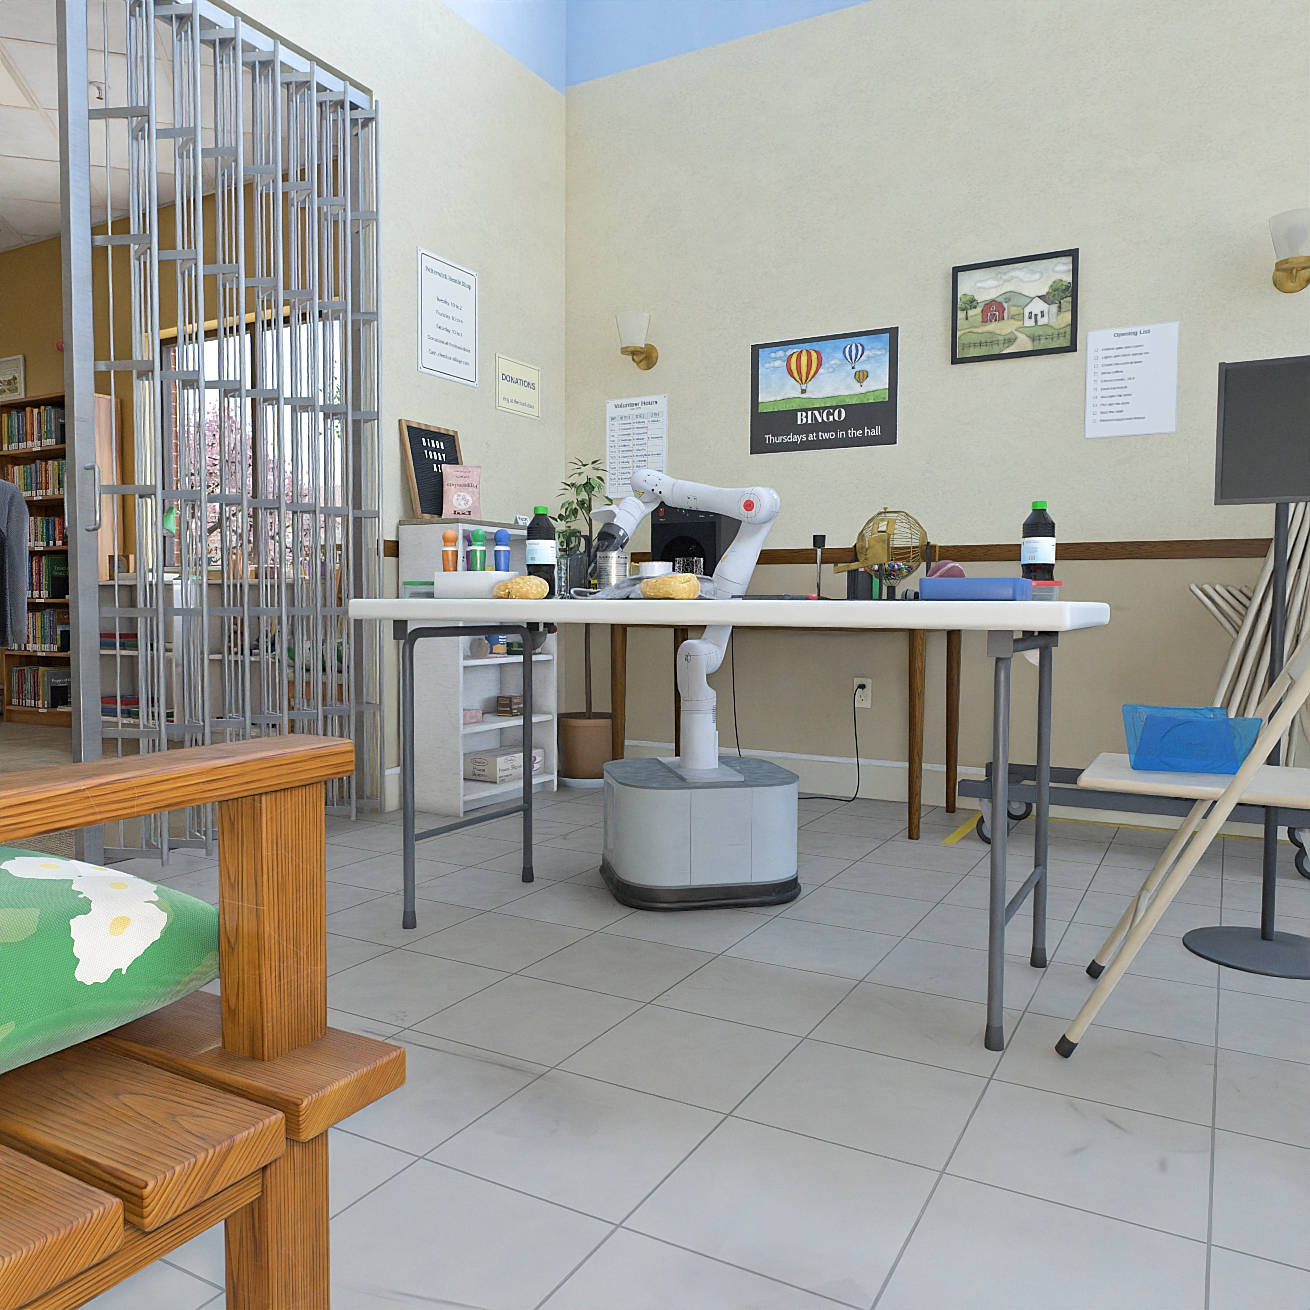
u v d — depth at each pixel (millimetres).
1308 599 2754
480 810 3658
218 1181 529
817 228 3941
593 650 4507
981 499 3688
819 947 2218
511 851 3058
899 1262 1157
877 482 3868
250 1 3045
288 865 637
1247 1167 1357
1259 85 3230
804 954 2173
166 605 5851
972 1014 1859
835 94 3886
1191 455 3362
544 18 4314
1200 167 3317
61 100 2634
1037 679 3621
